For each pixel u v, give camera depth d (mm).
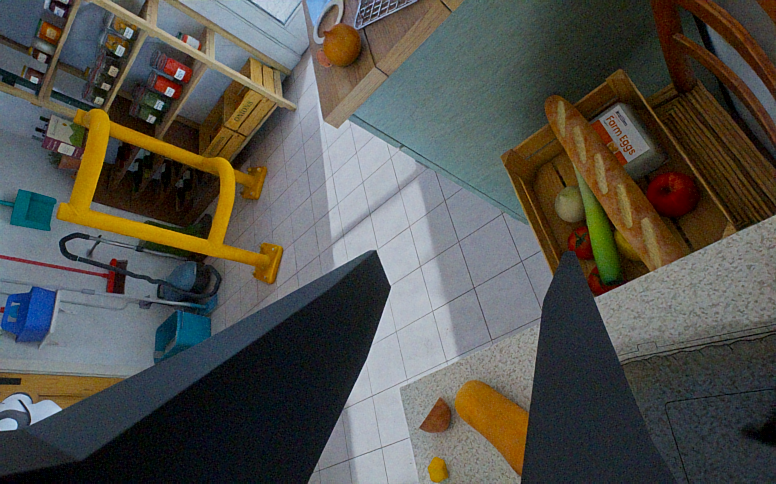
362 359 86
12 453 50
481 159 1090
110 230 2101
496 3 751
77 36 2664
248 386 66
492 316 1537
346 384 83
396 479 1657
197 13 2673
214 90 3155
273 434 71
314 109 2771
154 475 57
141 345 3029
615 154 823
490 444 512
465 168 1107
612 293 458
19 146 3104
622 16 824
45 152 3214
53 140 2759
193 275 3107
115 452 53
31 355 2569
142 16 2495
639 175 815
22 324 2488
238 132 3054
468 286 1637
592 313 54
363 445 1814
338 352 81
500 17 775
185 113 3267
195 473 61
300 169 2715
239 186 3292
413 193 1961
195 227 3475
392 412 1748
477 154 1071
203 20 2694
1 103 2920
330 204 2396
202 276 3154
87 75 2853
